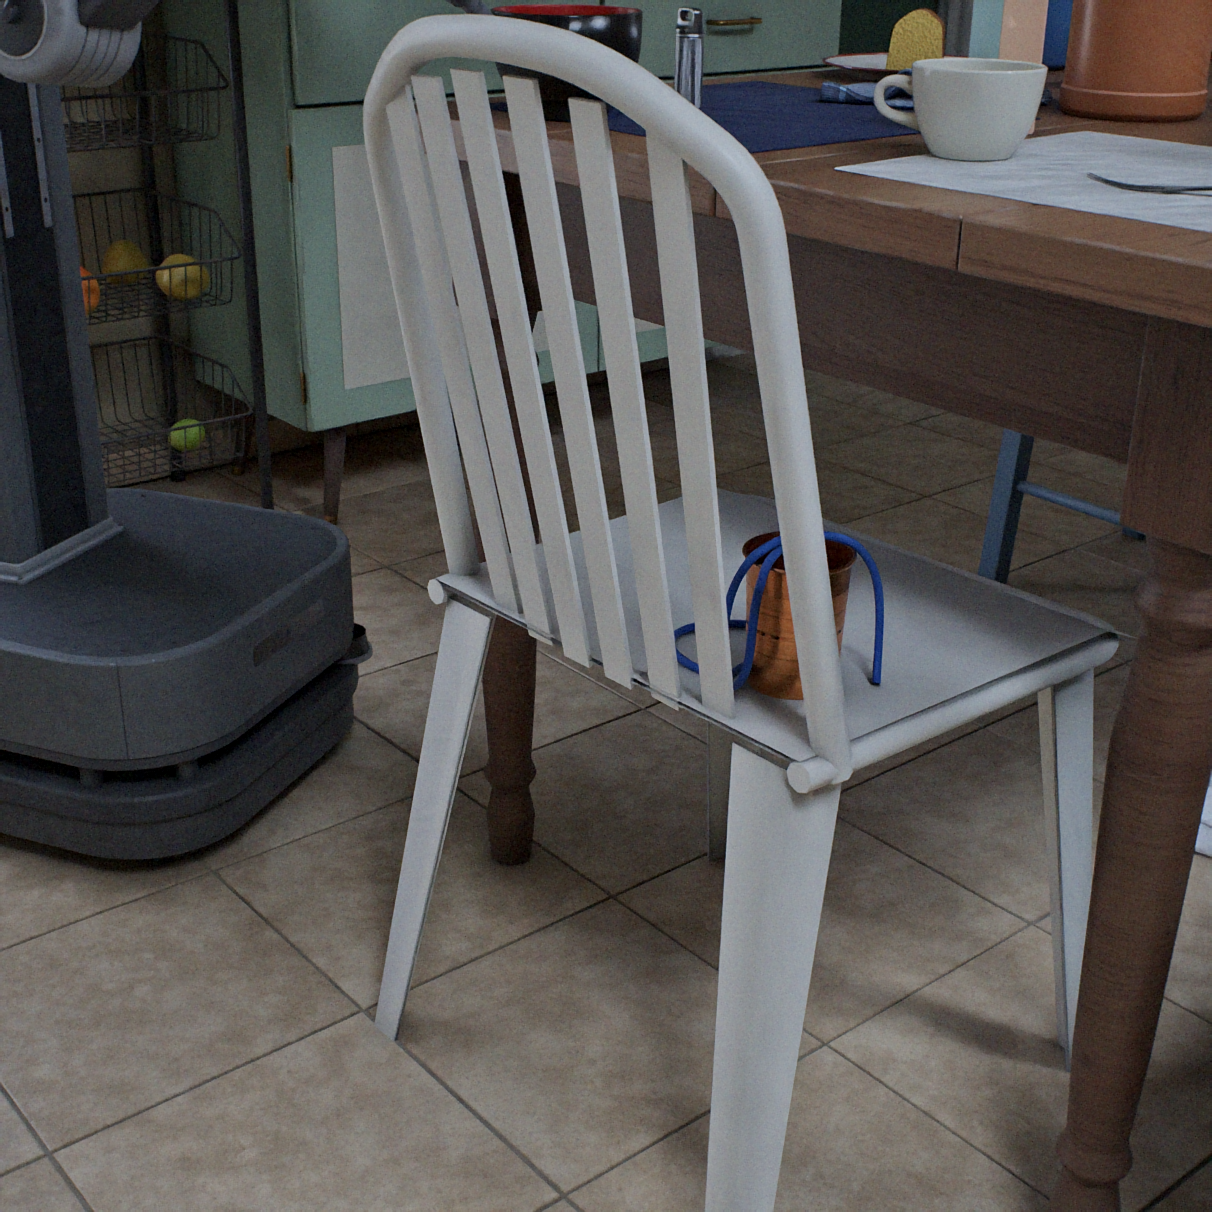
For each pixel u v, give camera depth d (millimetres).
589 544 1136
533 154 986
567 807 1845
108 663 1581
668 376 3470
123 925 1627
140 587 1748
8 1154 1333
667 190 931
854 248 1063
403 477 2861
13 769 1688
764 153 1210
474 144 1026
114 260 2517
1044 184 1091
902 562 1397
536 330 2740
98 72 1257
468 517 1327
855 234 1057
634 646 1235
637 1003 1523
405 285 1207
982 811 1848
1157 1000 1124
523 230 1449
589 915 1652
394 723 2024
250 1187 1303
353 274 2482
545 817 1824
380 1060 1445
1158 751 1040
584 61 912
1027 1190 1310
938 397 1130
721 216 1148
